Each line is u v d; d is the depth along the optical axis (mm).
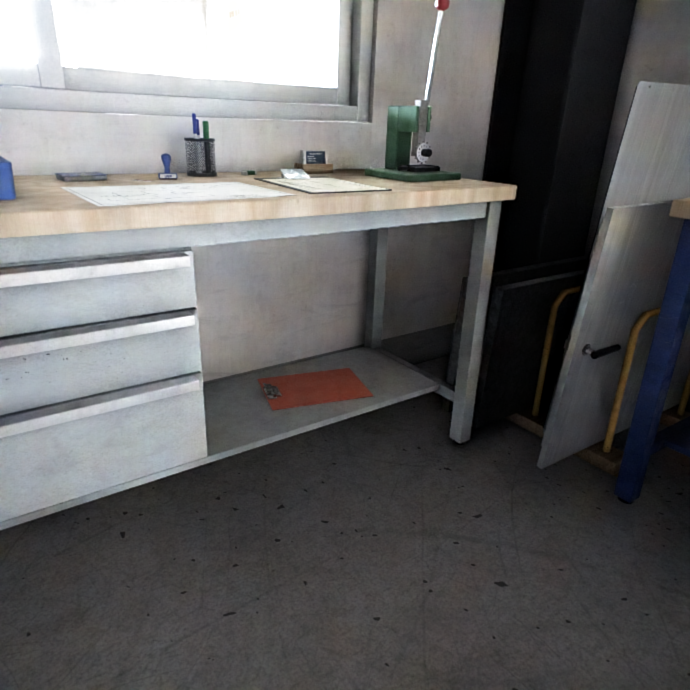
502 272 1872
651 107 1515
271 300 1967
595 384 1665
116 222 1005
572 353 1519
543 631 1209
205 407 1708
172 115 1605
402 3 1886
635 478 1577
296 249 1958
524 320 1804
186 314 1146
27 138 1413
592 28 1953
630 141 1522
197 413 1260
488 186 1528
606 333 1579
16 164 1417
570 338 1580
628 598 1302
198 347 1208
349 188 1363
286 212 1192
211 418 1647
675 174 1721
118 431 1166
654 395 1487
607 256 1421
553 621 1234
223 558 1375
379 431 1954
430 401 2176
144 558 1369
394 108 1675
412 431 1961
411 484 1674
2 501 1080
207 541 1427
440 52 2036
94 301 1054
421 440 1907
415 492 1639
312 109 1844
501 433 1967
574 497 1643
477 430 1981
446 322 2533
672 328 1417
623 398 1816
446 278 2439
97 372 1101
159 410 1204
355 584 1310
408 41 1946
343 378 1921
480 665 1129
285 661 1123
